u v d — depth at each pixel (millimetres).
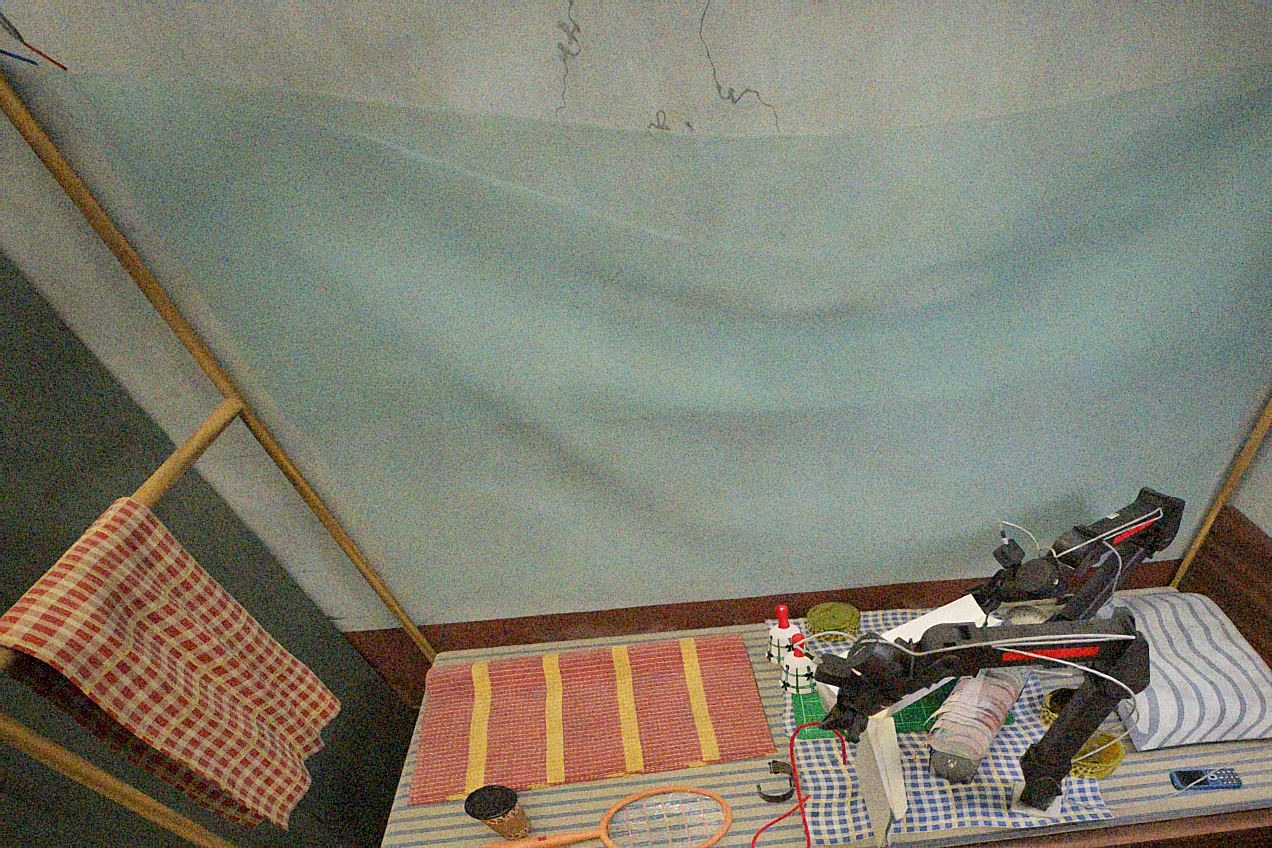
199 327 1014
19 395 890
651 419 1224
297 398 1114
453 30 804
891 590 1657
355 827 1435
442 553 1396
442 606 1509
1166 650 1391
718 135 915
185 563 890
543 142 897
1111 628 856
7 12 748
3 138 826
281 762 978
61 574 732
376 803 1527
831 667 920
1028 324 1177
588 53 835
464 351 1090
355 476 1236
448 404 1154
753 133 918
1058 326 1187
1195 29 894
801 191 978
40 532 885
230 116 837
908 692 924
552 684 1447
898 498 1438
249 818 979
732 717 1382
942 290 1113
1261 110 975
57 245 915
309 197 910
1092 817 1218
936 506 1468
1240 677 1314
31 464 889
